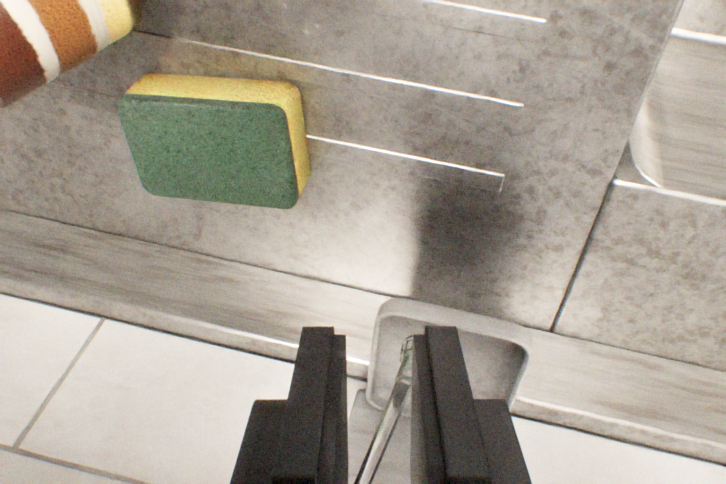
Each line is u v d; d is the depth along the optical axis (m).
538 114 0.351
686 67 0.472
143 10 0.362
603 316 0.434
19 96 0.303
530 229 0.401
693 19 0.496
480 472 0.079
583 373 0.430
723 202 0.362
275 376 0.428
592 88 0.336
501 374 0.371
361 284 0.464
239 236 0.460
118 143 0.428
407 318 0.343
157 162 0.388
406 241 0.429
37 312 0.449
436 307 0.347
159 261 0.469
